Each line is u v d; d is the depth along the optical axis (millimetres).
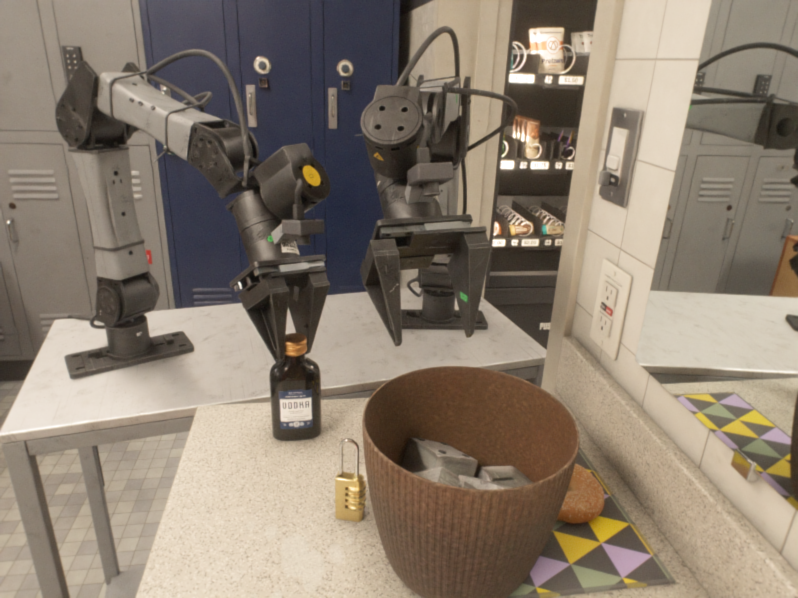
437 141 682
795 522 470
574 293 853
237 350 1000
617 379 744
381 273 557
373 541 594
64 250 2285
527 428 599
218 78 2133
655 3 646
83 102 769
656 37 645
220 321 1106
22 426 776
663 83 634
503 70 1780
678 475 589
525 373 1022
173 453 2053
